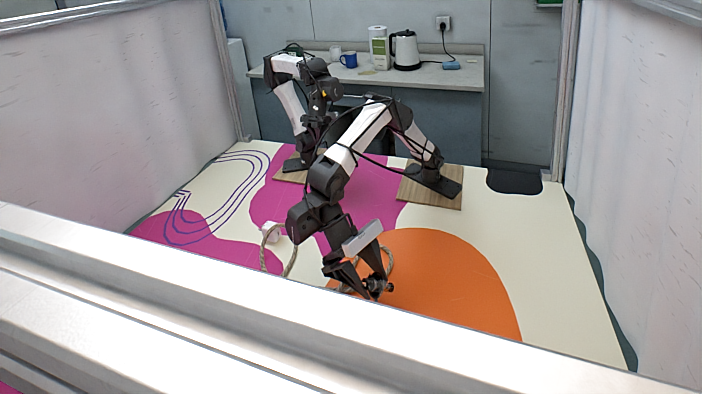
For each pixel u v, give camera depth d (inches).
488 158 91.05
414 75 73.33
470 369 2.58
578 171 35.16
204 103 50.08
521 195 39.46
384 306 3.10
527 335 25.53
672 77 19.16
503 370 2.56
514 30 79.39
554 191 39.66
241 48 104.72
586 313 26.68
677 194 18.06
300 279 31.40
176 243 36.62
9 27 27.89
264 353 3.02
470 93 67.26
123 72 38.27
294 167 46.96
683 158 17.61
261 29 103.67
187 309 3.44
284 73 47.60
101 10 34.75
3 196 28.47
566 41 36.14
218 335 3.20
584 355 24.04
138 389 2.65
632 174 23.35
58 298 3.42
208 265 3.66
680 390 2.37
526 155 87.24
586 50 33.78
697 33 17.16
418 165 45.23
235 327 3.25
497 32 80.80
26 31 29.96
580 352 24.23
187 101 47.15
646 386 2.41
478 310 27.53
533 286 29.07
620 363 23.43
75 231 4.29
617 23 26.23
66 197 32.87
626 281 24.55
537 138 85.01
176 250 3.88
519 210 37.31
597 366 2.54
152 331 3.04
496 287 29.24
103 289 3.76
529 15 77.38
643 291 22.70
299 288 3.32
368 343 2.81
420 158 39.34
